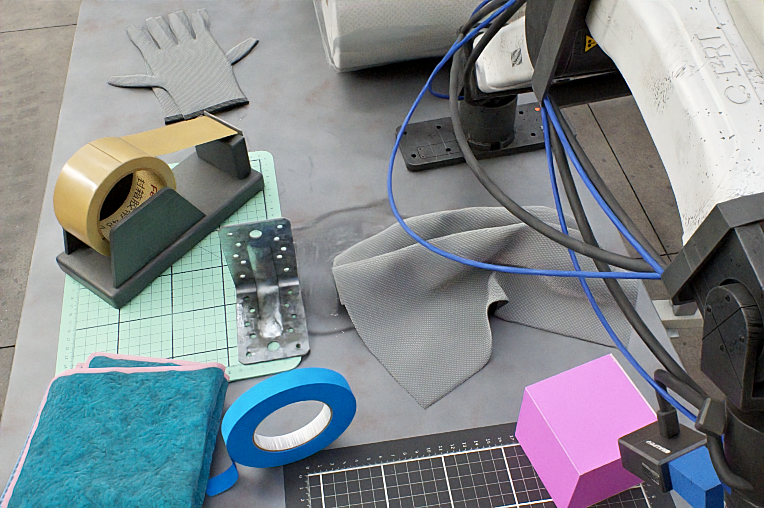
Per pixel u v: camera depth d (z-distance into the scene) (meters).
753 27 1.189
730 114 0.375
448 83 0.951
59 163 0.877
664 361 0.456
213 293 0.742
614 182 1.961
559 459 0.557
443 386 0.669
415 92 0.941
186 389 0.628
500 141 0.848
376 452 0.628
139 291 0.740
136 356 0.660
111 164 0.676
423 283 0.717
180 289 0.747
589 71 0.523
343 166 0.858
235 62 0.993
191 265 0.766
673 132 0.403
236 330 0.713
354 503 0.601
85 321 0.725
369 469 0.619
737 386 0.351
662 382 0.443
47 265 0.776
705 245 0.362
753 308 0.337
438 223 0.739
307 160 0.867
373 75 0.967
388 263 0.702
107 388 0.631
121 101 0.948
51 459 0.592
